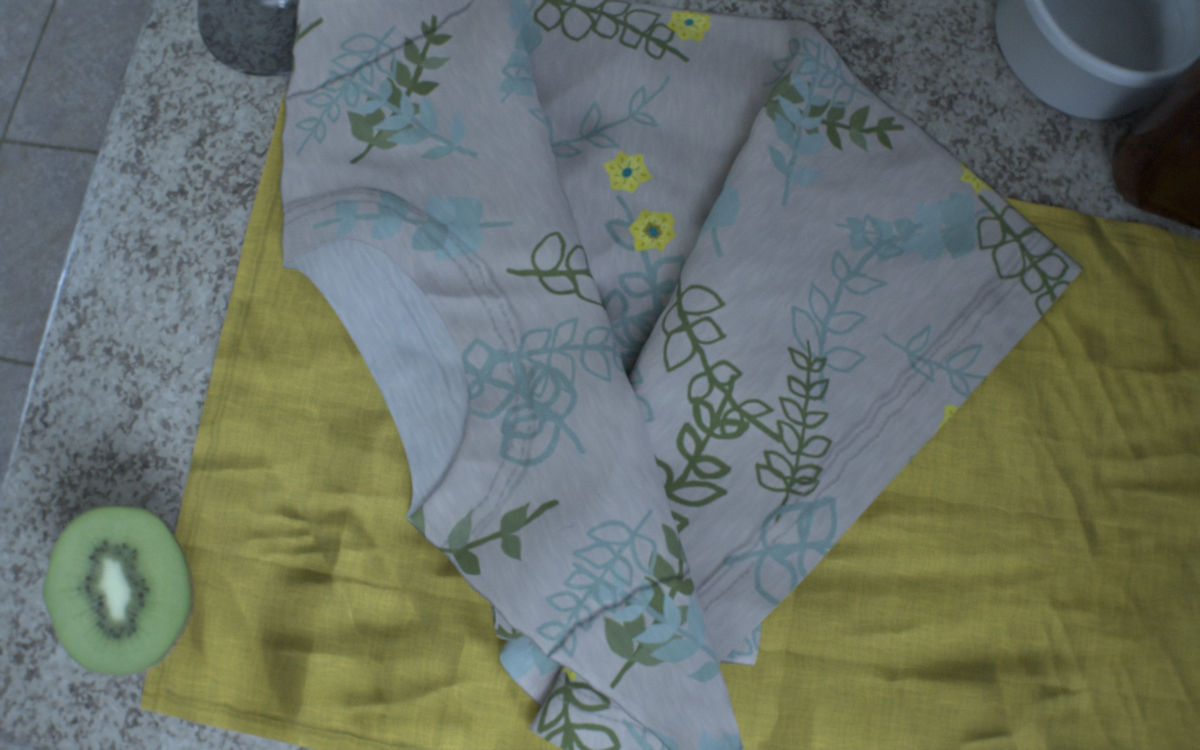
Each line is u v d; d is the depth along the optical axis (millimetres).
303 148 394
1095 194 400
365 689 348
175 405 372
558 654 335
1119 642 355
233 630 351
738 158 388
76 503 362
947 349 379
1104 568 362
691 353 363
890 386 375
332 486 365
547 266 370
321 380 374
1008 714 349
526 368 367
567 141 396
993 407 377
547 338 369
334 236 373
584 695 336
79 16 1439
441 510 358
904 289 385
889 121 403
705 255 373
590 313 367
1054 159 404
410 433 367
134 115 401
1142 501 368
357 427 370
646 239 388
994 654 354
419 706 346
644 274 384
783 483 357
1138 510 367
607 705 339
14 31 1432
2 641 348
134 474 365
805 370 370
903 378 376
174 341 378
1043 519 366
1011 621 357
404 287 373
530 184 379
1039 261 388
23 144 1386
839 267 385
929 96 409
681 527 357
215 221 390
